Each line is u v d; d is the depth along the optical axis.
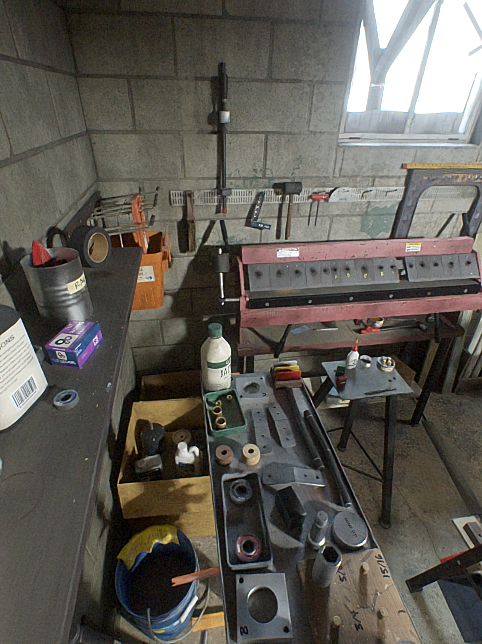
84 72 1.351
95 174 1.552
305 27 1.383
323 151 1.666
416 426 2.273
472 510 1.798
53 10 1.129
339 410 2.383
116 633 1.323
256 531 0.458
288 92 1.502
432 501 1.843
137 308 1.482
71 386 0.550
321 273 1.605
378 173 1.771
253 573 0.417
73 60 1.328
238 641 0.357
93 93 1.393
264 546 0.442
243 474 0.509
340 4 1.358
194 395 2.308
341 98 1.549
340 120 1.604
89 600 1.064
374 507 1.812
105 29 1.289
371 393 1.297
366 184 1.795
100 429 0.479
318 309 1.607
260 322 1.595
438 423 2.298
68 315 0.682
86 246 0.869
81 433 0.473
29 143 0.875
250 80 1.459
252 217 1.801
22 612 0.306
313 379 2.310
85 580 1.036
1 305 0.444
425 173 1.775
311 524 0.467
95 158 1.527
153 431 1.649
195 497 1.425
